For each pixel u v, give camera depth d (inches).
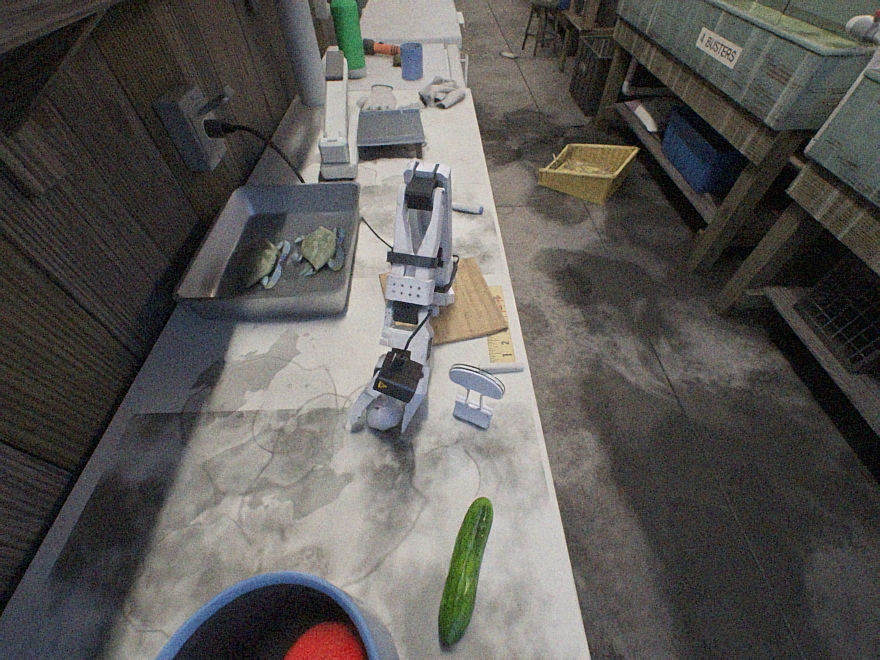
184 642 9.98
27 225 17.56
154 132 25.78
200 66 31.21
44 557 16.58
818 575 44.18
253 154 39.98
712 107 67.52
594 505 49.33
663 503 49.33
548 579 15.83
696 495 49.90
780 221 56.54
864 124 43.01
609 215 90.12
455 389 21.67
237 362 23.06
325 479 18.55
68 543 16.90
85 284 20.37
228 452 19.48
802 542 46.30
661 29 79.97
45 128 18.51
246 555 16.53
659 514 48.50
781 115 53.17
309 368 22.71
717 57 64.63
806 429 55.56
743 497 49.67
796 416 56.89
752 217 75.00
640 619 41.81
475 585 14.91
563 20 174.52
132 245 23.62
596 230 87.17
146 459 19.30
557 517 17.34
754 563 44.98
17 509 16.79
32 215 17.79
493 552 16.48
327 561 16.35
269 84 44.45
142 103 24.78
